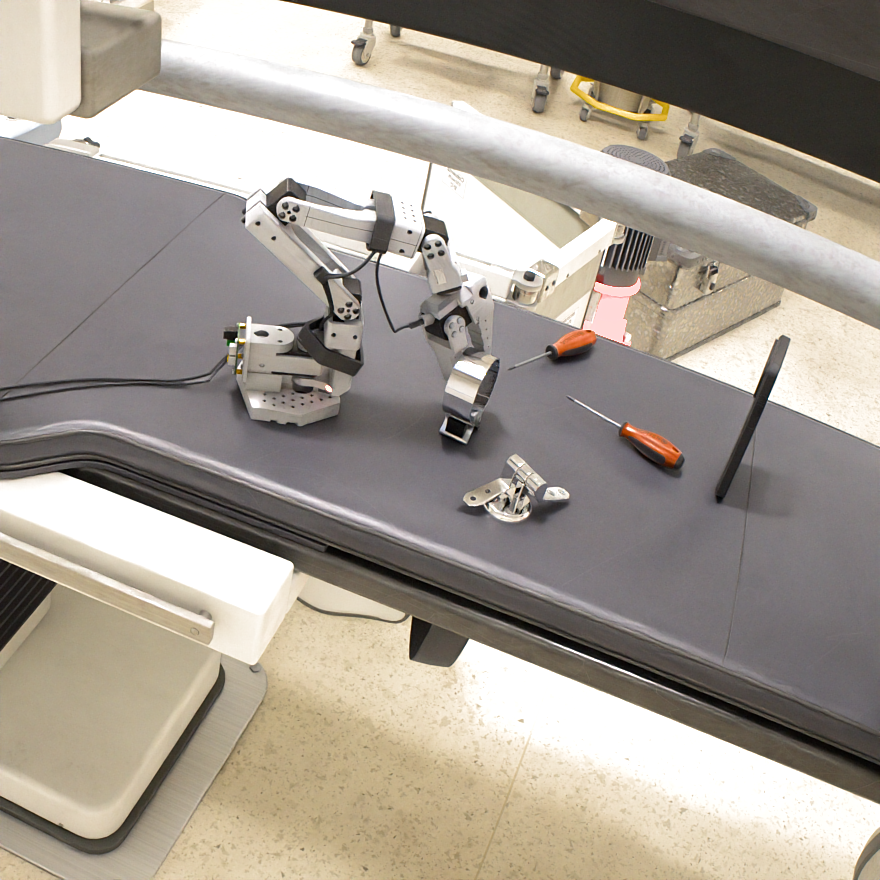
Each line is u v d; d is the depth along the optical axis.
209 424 1.080
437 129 0.691
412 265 1.445
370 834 1.732
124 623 1.902
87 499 1.088
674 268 2.476
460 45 4.436
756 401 0.918
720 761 1.802
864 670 0.843
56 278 1.275
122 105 3.795
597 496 1.009
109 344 1.178
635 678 0.919
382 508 0.997
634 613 0.902
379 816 1.756
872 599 0.906
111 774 1.682
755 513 0.992
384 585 1.010
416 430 1.077
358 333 1.016
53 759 1.702
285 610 1.067
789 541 0.963
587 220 1.667
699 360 2.713
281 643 2.024
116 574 1.055
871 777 0.827
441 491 1.012
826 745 0.851
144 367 1.148
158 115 3.730
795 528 0.977
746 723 0.877
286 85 0.730
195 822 1.755
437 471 1.033
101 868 1.684
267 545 1.057
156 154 3.493
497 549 0.958
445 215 2.101
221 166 3.434
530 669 1.971
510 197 1.876
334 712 1.910
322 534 1.012
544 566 0.943
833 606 0.900
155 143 3.557
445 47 4.400
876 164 0.476
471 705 1.915
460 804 1.767
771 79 0.484
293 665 1.987
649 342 2.639
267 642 1.045
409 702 1.923
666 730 1.859
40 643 1.870
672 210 0.629
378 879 1.672
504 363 1.164
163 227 1.364
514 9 0.542
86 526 1.061
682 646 0.878
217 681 1.930
